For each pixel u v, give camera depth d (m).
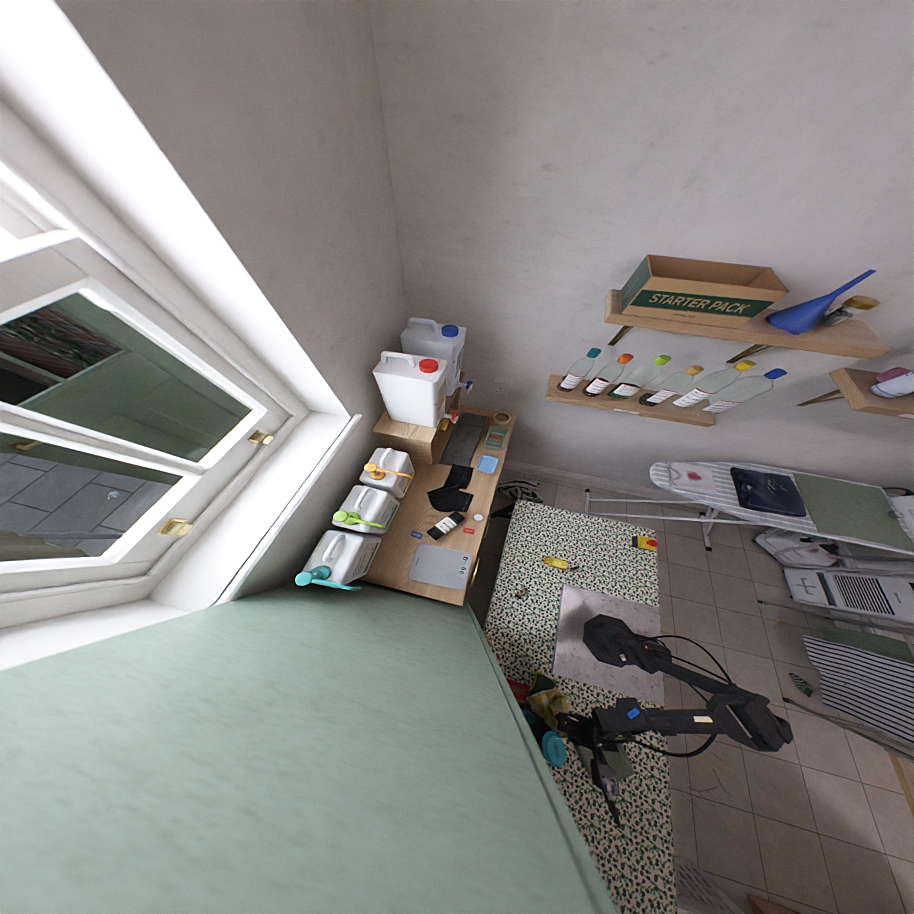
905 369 0.605
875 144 0.358
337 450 0.648
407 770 0.219
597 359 0.820
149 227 0.288
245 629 0.384
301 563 0.725
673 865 0.651
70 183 0.249
